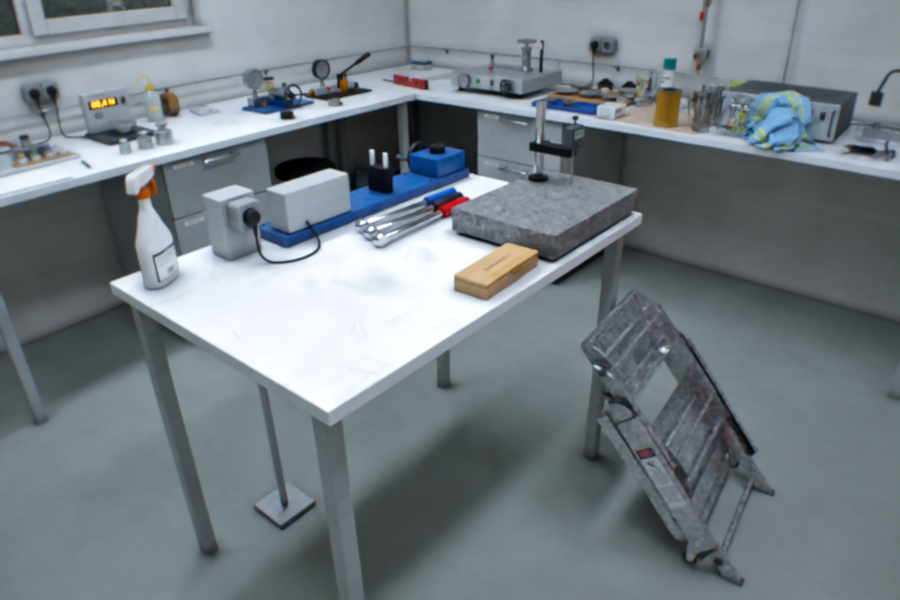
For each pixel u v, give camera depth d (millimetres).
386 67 4319
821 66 2909
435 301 1449
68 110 2917
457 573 1896
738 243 3470
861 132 2708
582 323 3142
